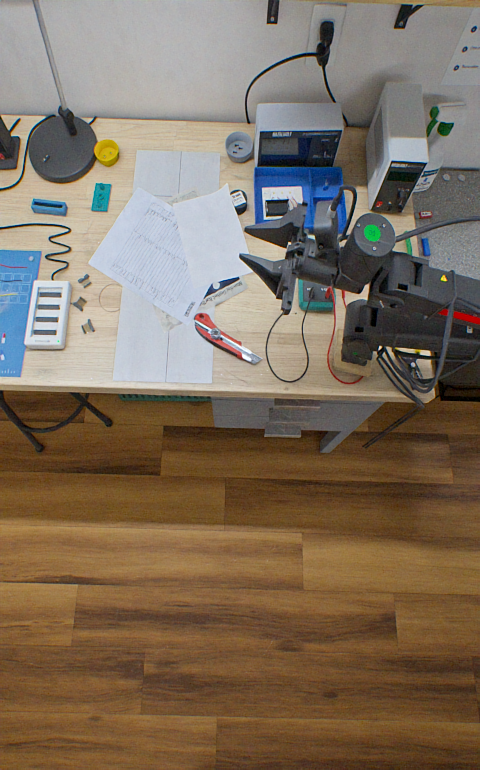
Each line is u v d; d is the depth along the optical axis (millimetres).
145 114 1091
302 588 1576
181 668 1498
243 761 1424
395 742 1445
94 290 945
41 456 1698
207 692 1478
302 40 922
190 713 1460
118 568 1586
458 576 1597
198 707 1465
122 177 1033
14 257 964
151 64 976
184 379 888
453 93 1021
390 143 885
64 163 1015
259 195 1020
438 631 1543
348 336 779
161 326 921
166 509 1648
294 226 650
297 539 1625
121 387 884
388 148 889
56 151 1022
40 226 990
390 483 1689
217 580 1580
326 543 1622
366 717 1465
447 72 975
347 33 907
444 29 896
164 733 1442
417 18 878
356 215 1012
